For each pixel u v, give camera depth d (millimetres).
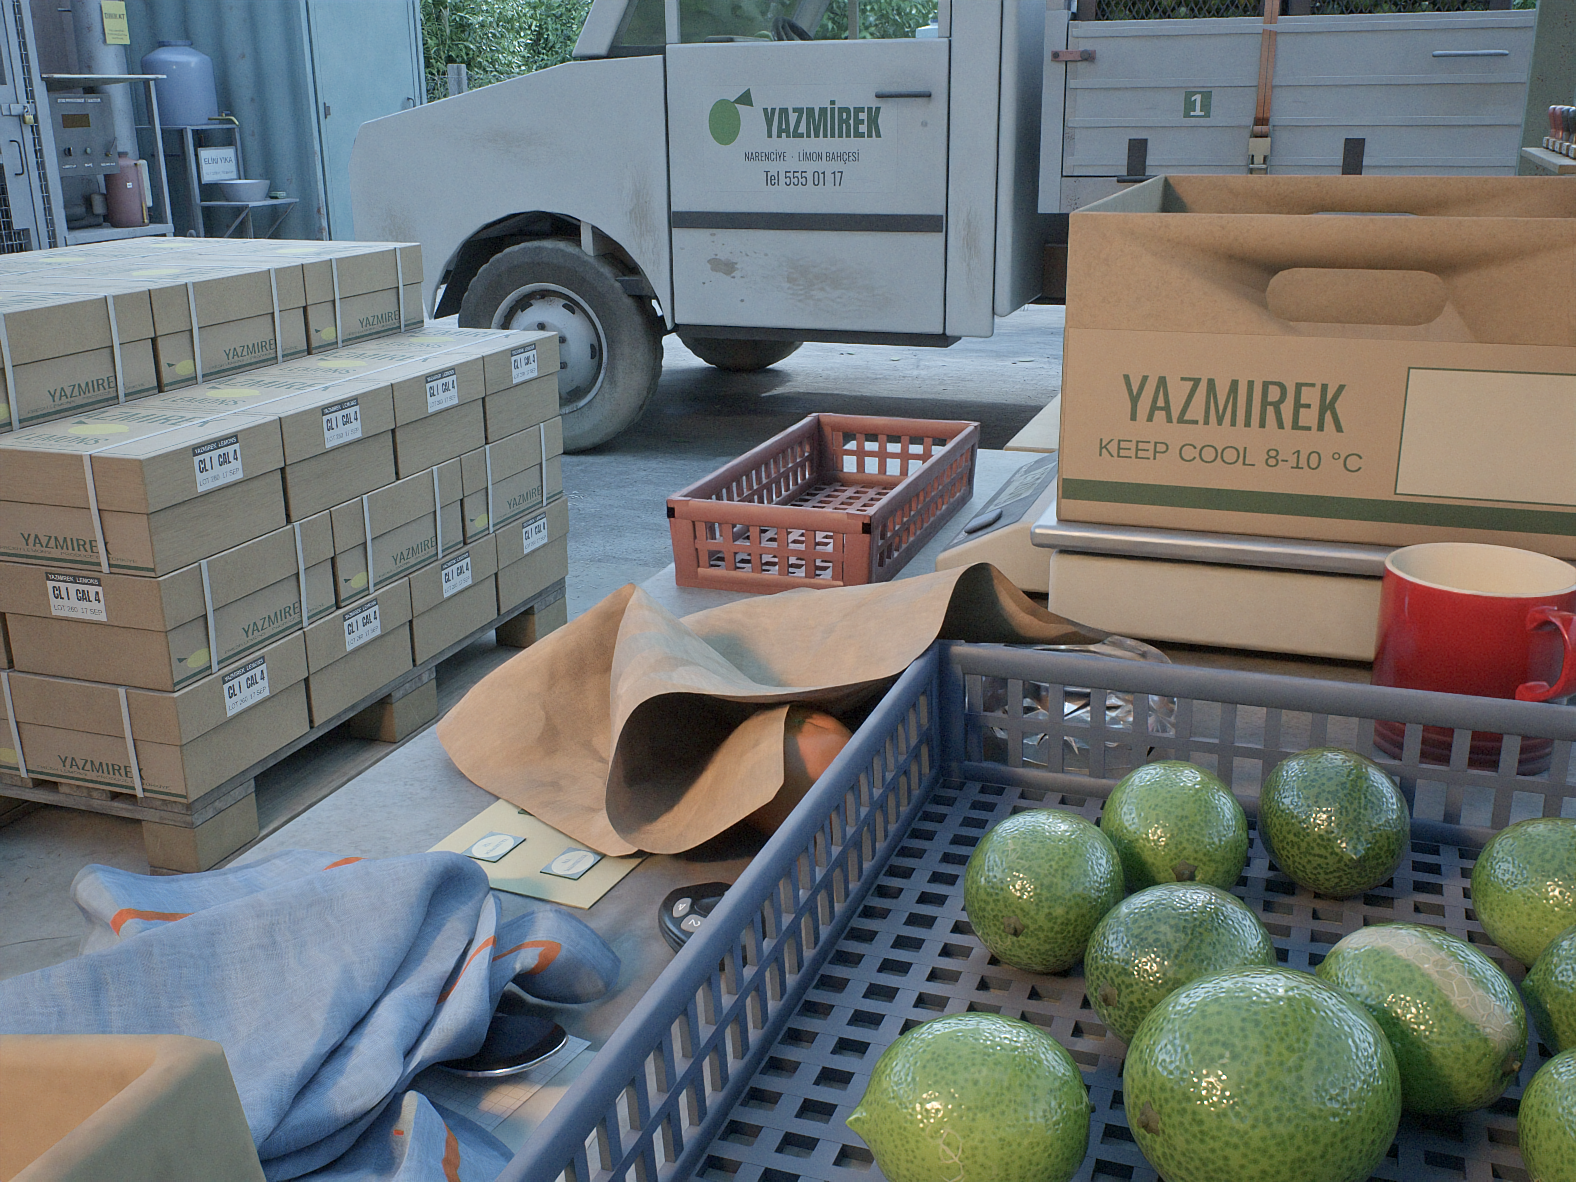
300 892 568
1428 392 801
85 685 2303
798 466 1245
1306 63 4044
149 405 2512
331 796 734
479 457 2989
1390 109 4010
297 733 2540
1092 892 545
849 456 1404
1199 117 4169
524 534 3179
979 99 4383
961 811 699
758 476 1166
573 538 4203
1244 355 826
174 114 8161
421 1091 514
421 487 2809
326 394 2586
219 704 2345
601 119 4780
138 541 2193
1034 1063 429
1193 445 849
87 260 3008
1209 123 4162
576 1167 398
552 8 24435
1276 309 1185
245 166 8602
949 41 4375
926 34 9760
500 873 657
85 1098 108
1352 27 3981
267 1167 455
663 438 5397
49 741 2369
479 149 4948
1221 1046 421
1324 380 816
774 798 659
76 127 7235
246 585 2380
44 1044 110
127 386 2535
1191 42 4122
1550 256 764
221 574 2324
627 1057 421
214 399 2556
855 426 1274
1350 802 592
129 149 7981
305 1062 469
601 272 4934
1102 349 850
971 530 1006
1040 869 544
